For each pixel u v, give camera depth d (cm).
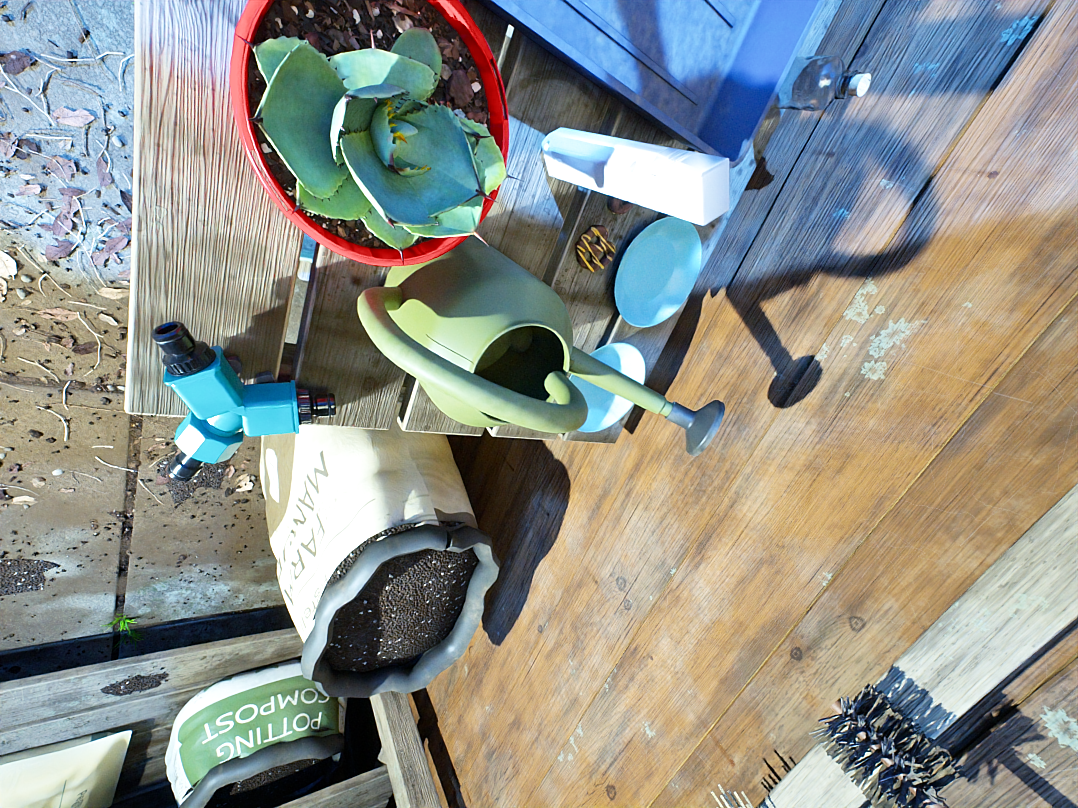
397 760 98.6
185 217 32.0
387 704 107.3
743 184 54.2
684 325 64.2
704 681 58.2
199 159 30.8
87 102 65.6
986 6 42.5
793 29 40.6
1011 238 39.7
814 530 49.6
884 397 45.5
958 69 43.5
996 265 40.2
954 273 42.2
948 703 37.0
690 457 61.9
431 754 110.5
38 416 80.6
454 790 102.1
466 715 100.1
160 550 102.6
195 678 107.6
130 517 96.7
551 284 48.9
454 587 74.6
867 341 46.8
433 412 49.9
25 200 67.6
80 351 78.4
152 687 102.8
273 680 111.2
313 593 67.6
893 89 47.0
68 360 78.6
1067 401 36.6
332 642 68.6
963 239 41.9
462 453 109.8
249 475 103.4
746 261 57.4
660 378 66.7
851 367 47.7
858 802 41.1
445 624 80.0
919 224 44.3
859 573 46.0
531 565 86.2
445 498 73.1
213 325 35.9
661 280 55.1
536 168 41.8
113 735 101.4
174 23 27.6
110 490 91.7
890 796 34.4
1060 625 33.0
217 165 31.4
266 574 119.2
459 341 32.0
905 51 46.5
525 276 33.9
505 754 88.4
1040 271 38.4
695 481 61.1
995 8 42.0
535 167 41.7
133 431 88.8
